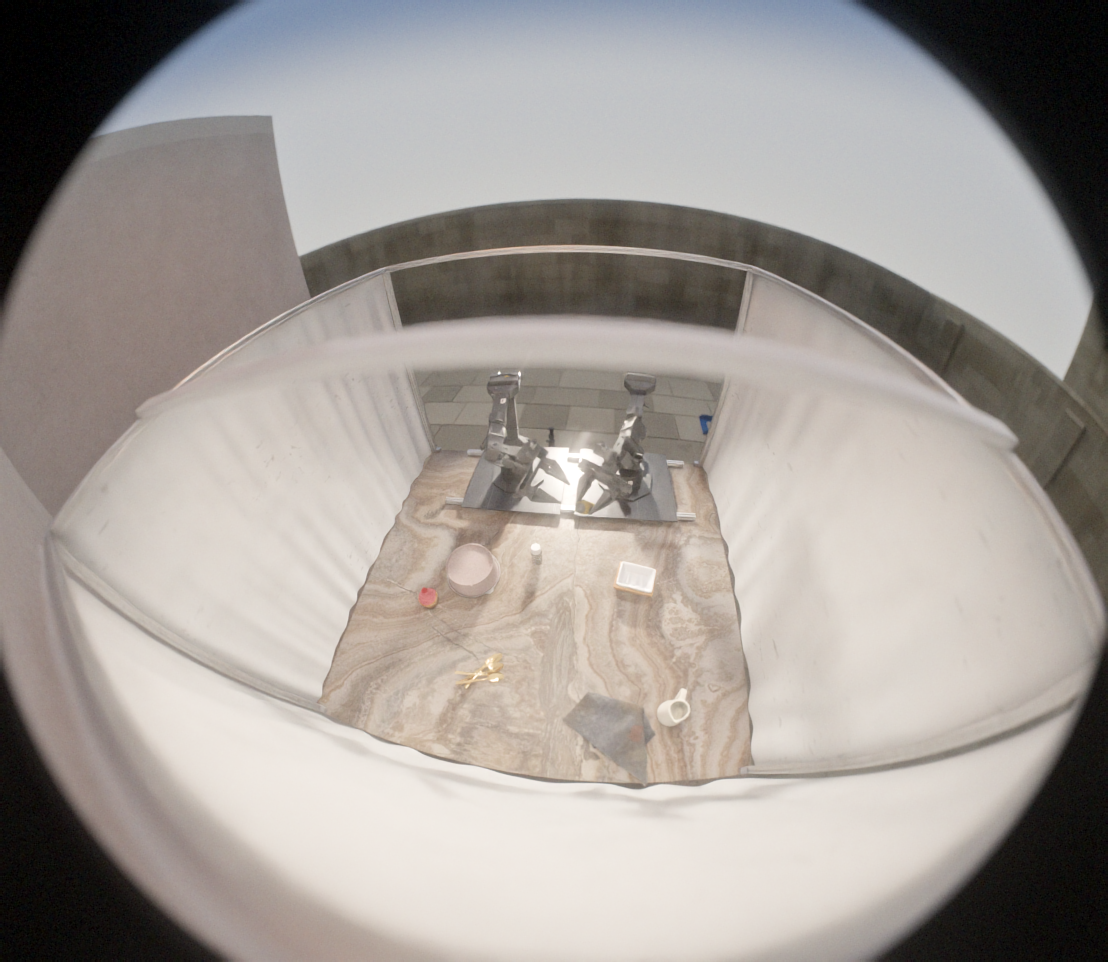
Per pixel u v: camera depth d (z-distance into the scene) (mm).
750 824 189
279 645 615
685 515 1167
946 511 239
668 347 169
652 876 108
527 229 4509
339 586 892
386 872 82
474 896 80
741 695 716
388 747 547
